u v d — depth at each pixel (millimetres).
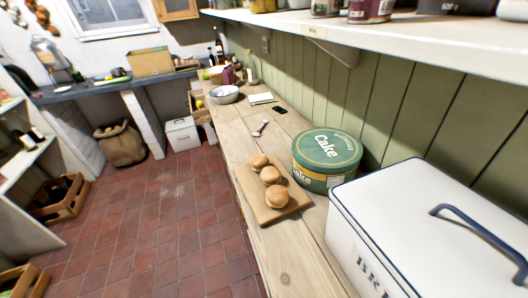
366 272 359
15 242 1402
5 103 1473
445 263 278
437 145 447
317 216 568
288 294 426
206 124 2323
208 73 1459
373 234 322
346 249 408
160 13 1781
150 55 1836
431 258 285
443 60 182
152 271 1359
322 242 508
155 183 2040
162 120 2570
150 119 2195
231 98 1221
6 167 1434
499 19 230
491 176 371
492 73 154
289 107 1128
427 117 450
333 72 712
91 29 1891
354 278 409
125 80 1819
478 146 377
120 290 1283
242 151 840
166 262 1402
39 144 1660
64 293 1298
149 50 2031
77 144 2000
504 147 344
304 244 508
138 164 2317
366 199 373
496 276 260
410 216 337
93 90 1740
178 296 1229
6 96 1476
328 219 449
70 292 1299
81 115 2197
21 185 1680
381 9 272
